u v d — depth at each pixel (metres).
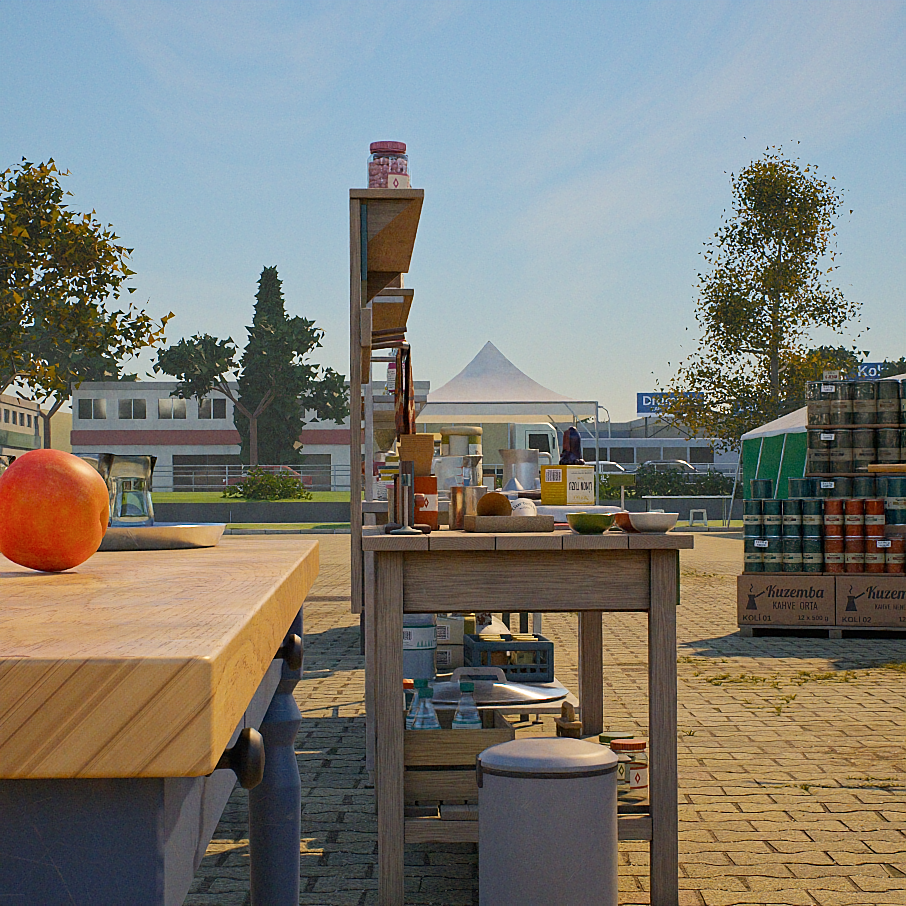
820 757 5.962
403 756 3.767
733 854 4.369
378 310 5.852
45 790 0.648
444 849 4.446
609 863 3.319
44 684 0.631
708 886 4.017
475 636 6.451
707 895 3.926
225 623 0.793
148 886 0.649
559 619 12.532
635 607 3.810
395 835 3.761
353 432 3.747
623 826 3.788
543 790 3.266
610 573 3.809
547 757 3.281
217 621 0.806
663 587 3.797
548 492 4.802
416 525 4.026
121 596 1.008
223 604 0.930
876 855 4.352
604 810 3.309
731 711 7.211
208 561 1.527
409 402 4.564
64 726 0.631
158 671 0.633
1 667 0.630
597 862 3.293
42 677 0.631
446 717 4.201
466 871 4.188
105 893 0.648
